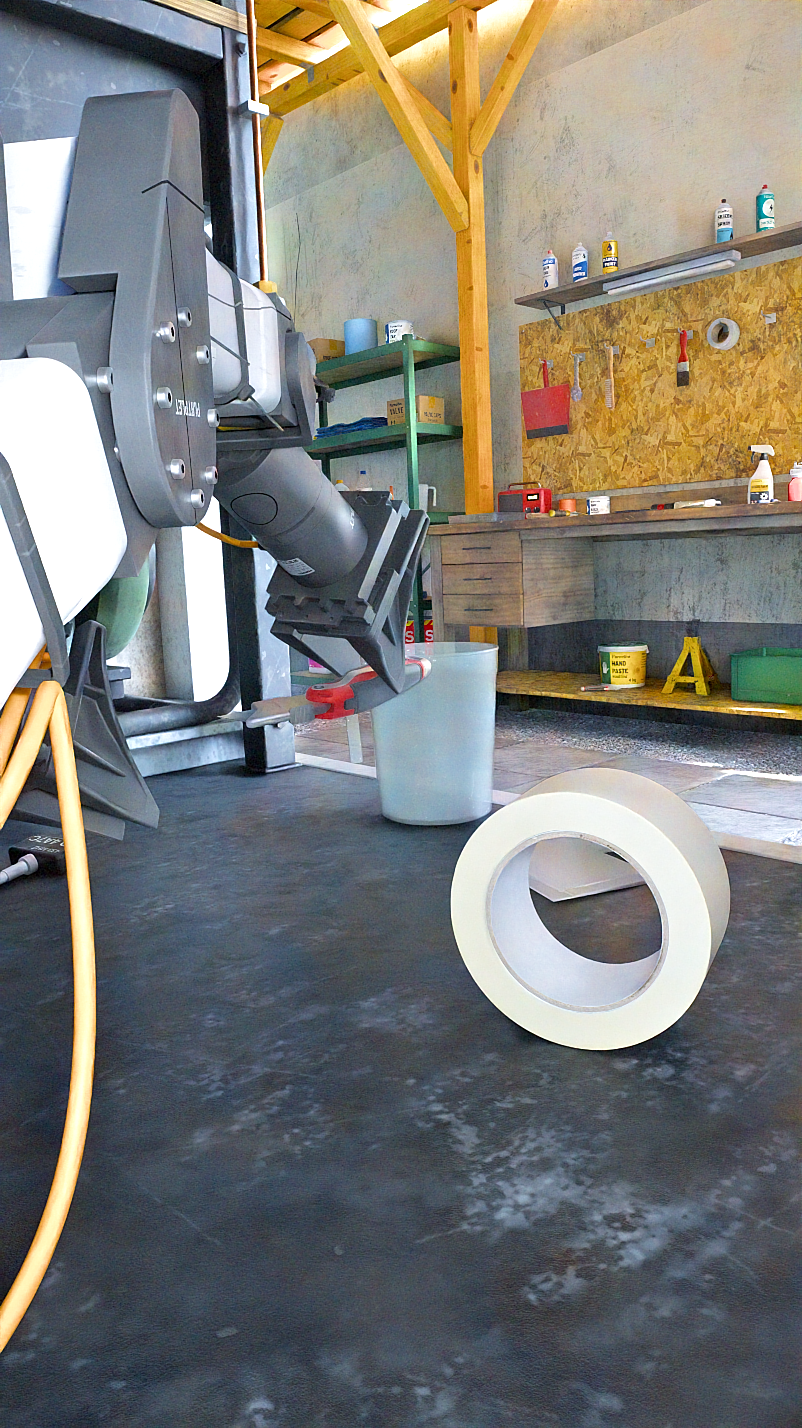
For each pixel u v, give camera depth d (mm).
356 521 608
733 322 3794
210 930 589
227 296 404
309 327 5741
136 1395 253
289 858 727
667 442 4125
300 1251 307
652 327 4100
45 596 211
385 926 584
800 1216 312
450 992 491
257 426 502
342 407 5624
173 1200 335
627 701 3746
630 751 3774
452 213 4487
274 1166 353
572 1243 305
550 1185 335
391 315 5239
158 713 1000
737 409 3877
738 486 3915
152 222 246
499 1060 422
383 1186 339
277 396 462
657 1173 339
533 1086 400
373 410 5440
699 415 4001
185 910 625
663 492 4166
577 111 4235
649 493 4217
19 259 294
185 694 1622
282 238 5813
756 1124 364
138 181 251
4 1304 181
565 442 4505
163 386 245
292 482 551
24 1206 334
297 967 529
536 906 606
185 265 267
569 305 4412
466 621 4294
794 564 3819
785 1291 279
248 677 1027
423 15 4534
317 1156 358
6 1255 309
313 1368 260
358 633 609
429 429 4699
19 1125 384
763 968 501
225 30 919
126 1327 277
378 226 5219
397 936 568
